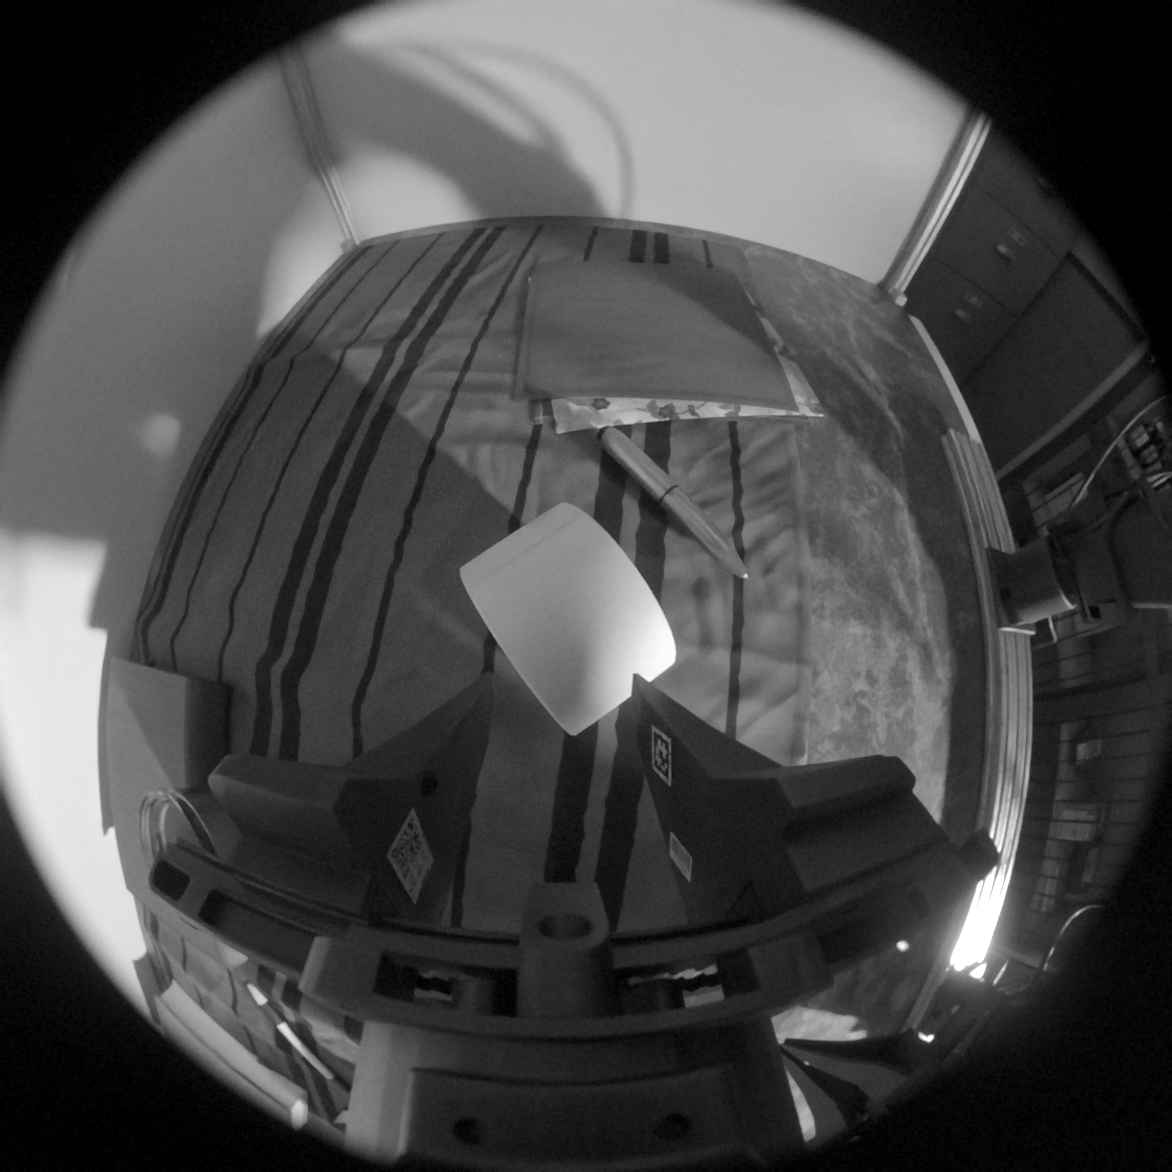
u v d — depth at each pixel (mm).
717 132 234
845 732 200
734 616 223
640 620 140
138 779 141
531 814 191
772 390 274
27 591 86
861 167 209
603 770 194
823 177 247
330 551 237
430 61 141
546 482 250
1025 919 270
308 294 356
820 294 339
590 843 185
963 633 216
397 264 357
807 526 242
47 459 93
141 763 146
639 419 263
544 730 199
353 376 290
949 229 456
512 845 185
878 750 195
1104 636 382
